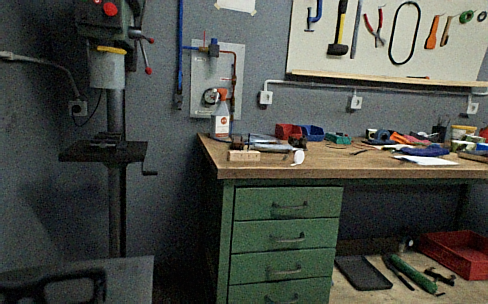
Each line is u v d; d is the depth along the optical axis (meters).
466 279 1.783
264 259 1.203
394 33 1.942
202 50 1.648
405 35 1.963
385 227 2.289
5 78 1.118
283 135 1.675
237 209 1.128
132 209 1.800
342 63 1.901
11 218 1.172
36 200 1.368
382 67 1.973
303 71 1.756
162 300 1.709
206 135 1.670
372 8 1.870
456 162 1.435
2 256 1.141
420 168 1.263
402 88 2.066
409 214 2.316
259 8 1.728
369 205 2.211
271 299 1.251
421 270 1.814
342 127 2.022
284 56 1.822
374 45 1.927
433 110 2.164
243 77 1.789
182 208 1.873
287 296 1.267
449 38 2.043
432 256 1.948
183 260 1.949
